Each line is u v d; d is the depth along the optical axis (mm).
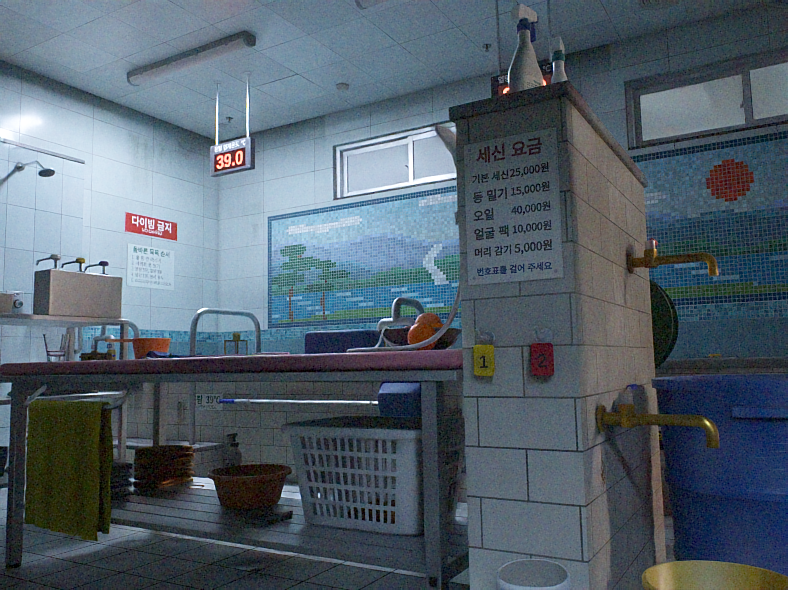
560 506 1264
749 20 4303
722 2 4230
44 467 2063
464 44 4726
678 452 1528
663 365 2872
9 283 4514
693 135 4522
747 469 1386
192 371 1896
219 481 2108
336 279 5790
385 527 1769
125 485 2376
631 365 1696
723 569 1356
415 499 1739
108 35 4488
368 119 5759
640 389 1776
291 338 5990
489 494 1337
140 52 4741
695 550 1488
